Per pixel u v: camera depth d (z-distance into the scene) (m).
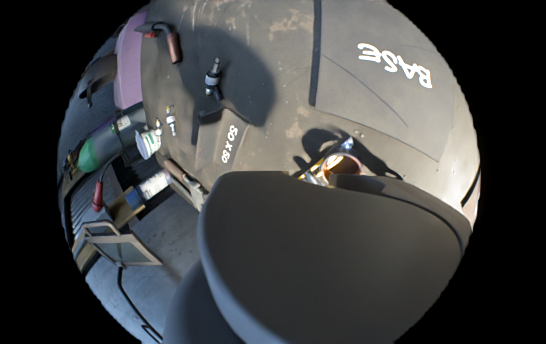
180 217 0.620
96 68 0.258
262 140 0.233
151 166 1.047
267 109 0.201
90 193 0.714
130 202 0.428
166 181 0.549
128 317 0.199
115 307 0.194
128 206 0.598
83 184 0.761
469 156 0.061
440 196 0.114
